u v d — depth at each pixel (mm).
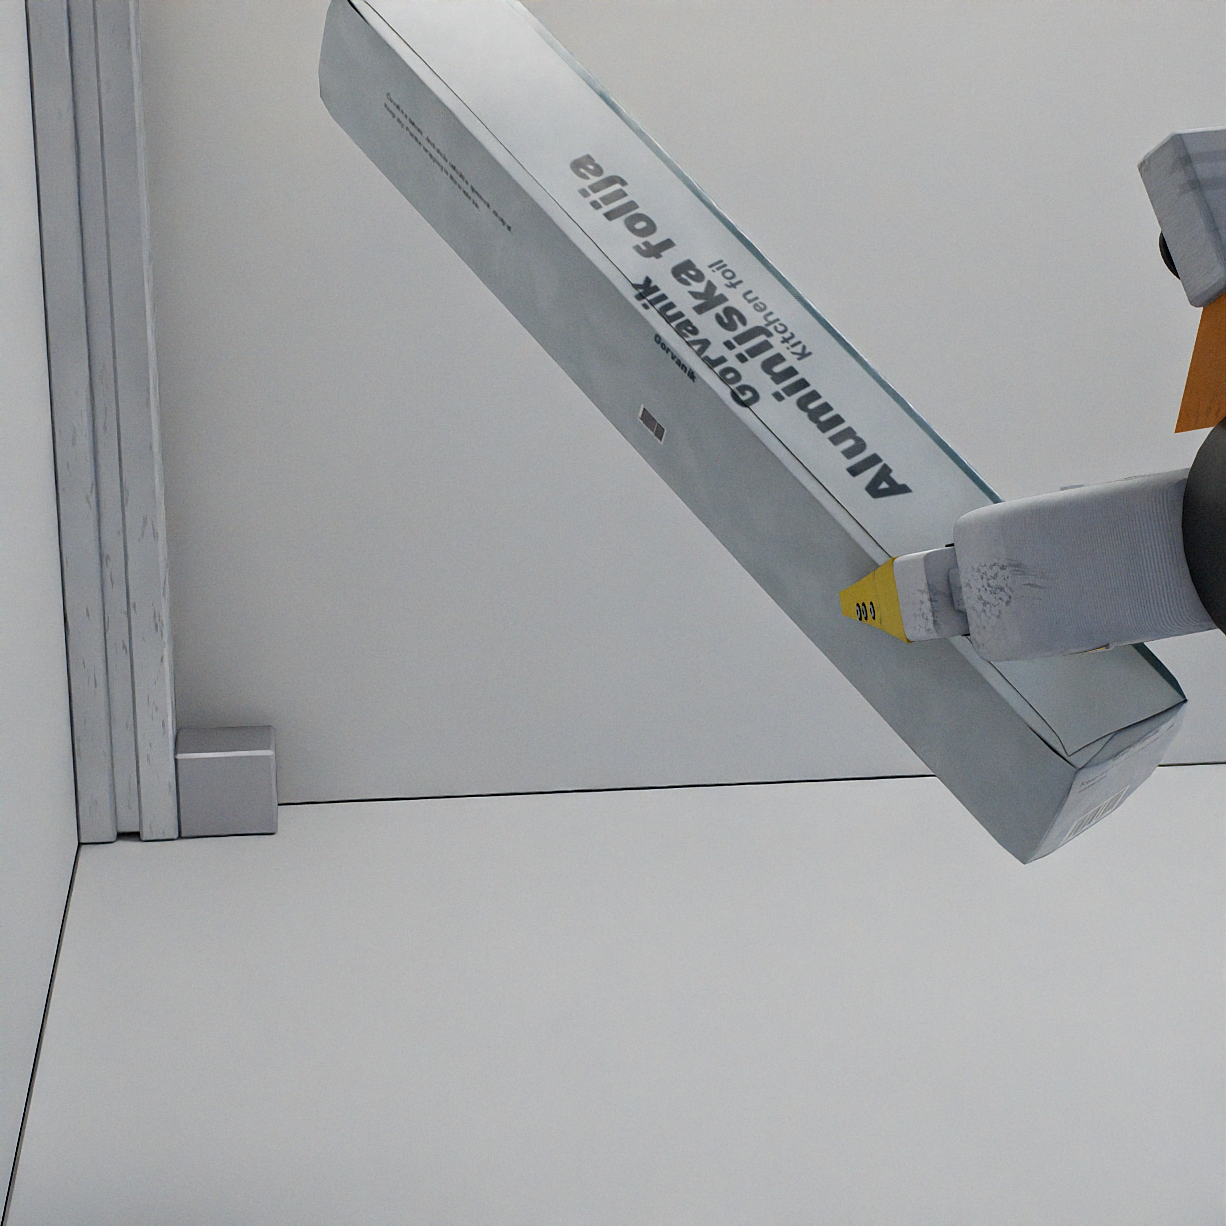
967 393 1227
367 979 1060
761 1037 1008
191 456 1199
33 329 1091
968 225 1208
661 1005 1035
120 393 1149
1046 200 1208
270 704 1231
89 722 1183
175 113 1162
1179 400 1237
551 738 1248
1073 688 734
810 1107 954
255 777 1199
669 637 1241
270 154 1170
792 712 1256
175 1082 977
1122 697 735
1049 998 1038
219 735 1217
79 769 1188
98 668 1178
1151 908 1119
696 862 1172
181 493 1203
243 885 1152
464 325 1197
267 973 1066
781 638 1247
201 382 1192
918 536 752
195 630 1219
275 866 1172
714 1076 978
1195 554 634
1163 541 637
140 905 1132
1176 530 638
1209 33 1197
